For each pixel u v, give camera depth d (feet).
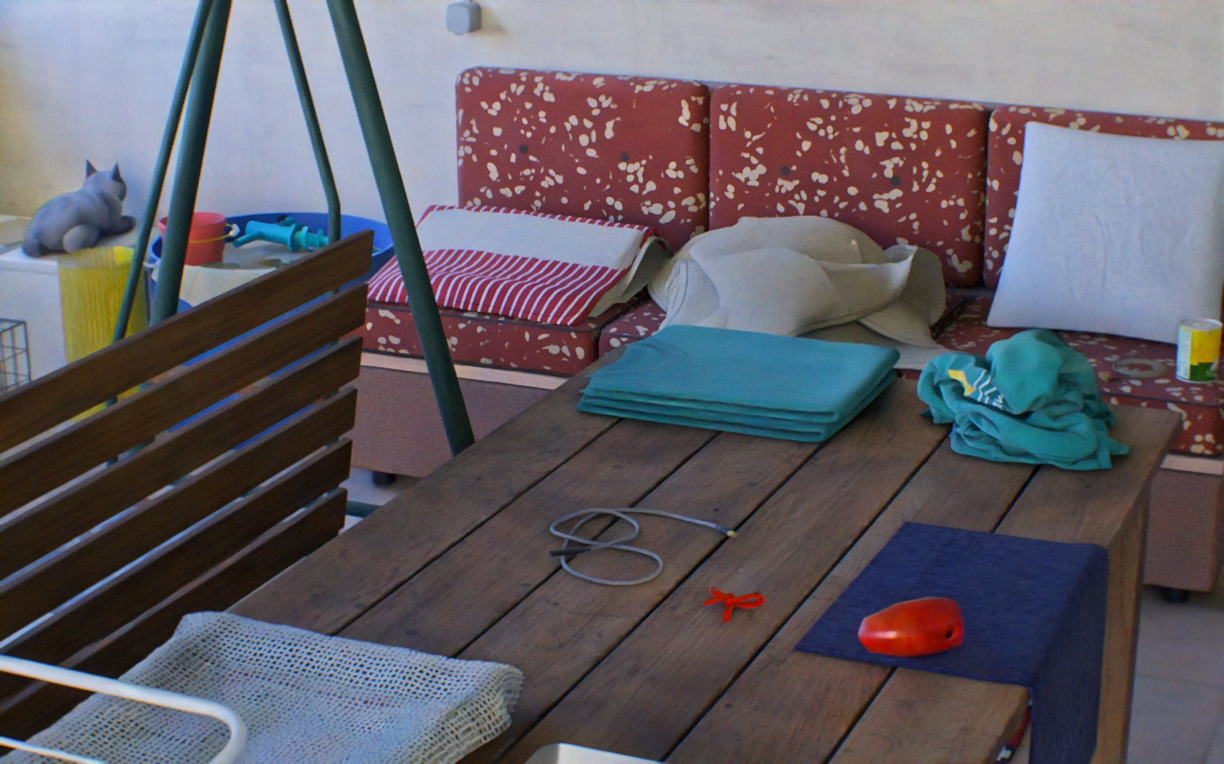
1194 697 11.681
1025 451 8.224
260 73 16.961
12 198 18.341
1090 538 7.469
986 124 14.375
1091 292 13.375
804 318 13.139
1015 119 14.188
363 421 14.666
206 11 9.627
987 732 6.087
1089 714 7.350
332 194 9.627
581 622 6.849
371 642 6.710
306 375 9.343
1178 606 12.861
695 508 7.788
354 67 9.637
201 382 8.528
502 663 6.563
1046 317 13.515
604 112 15.348
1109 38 14.224
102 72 17.574
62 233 16.661
